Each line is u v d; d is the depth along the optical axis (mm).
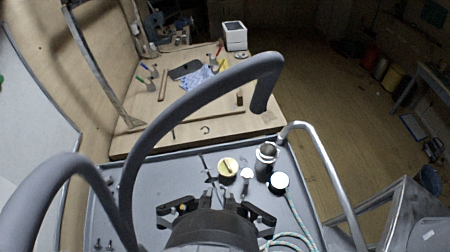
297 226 376
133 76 913
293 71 2117
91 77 536
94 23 526
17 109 211
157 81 823
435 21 887
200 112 672
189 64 873
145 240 366
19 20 173
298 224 378
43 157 285
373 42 2078
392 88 1787
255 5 2694
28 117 246
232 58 941
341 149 1405
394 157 1298
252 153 505
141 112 695
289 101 1783
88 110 513
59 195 314
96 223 383
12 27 158
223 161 448
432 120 1362
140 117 677
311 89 1894
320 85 1938
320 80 1998
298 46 2569
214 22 2570
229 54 972
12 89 193
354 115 1635
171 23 2022
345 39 2401
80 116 466
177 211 183
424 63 1019
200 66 849
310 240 345
